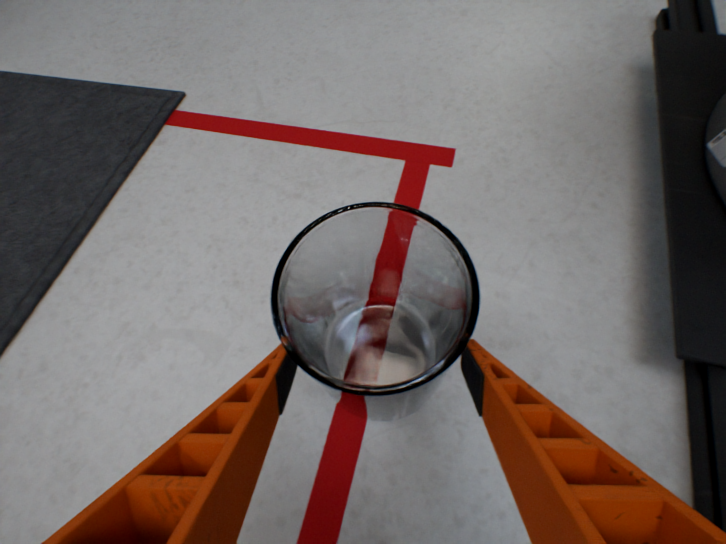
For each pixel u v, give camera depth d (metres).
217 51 0.421
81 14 0.495
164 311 0.277
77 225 0.320
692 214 0.227
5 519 0.224
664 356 0.226
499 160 0.308
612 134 0.307
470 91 0.348
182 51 0.429
